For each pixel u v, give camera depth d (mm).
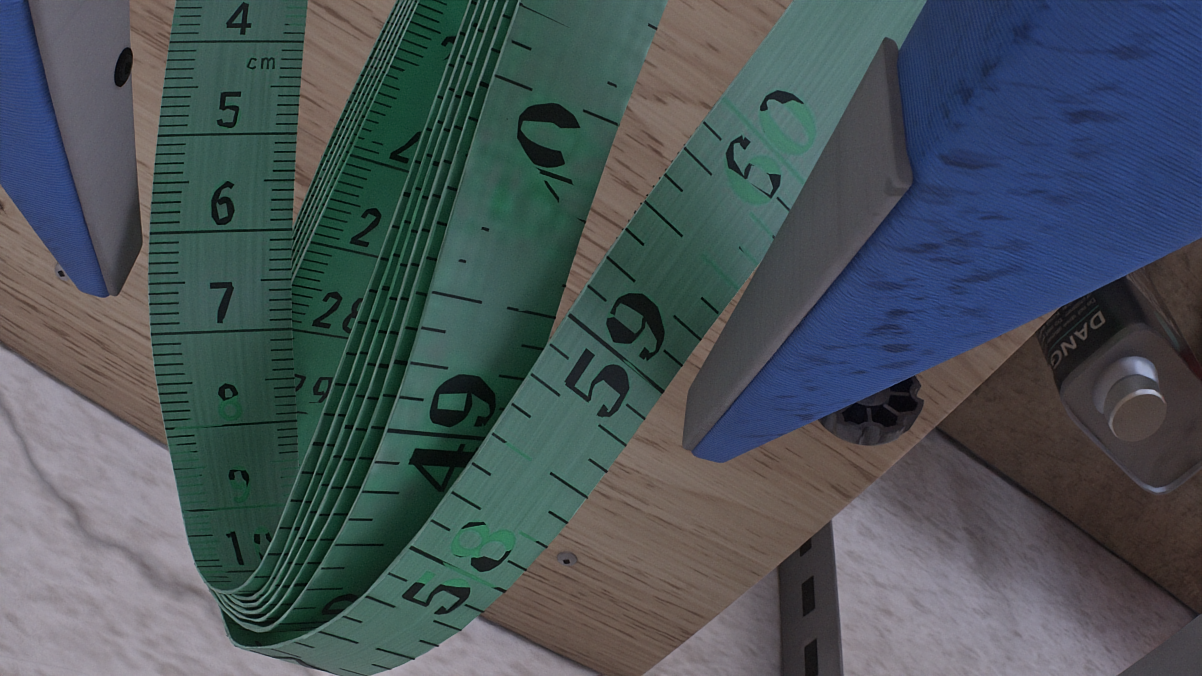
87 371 322
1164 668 259
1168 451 498
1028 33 53
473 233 88
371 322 92
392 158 103
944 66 63
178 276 94
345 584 96
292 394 104
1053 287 70
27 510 291
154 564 309
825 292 78
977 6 59
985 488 704
